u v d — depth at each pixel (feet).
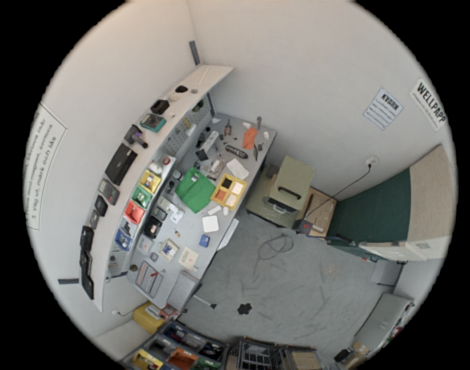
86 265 1.197
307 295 4.976
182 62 2.252
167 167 3.103
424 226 0.902
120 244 2.445
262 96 3.235
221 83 3.327
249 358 2.558
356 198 4.453
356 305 4.162
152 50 1.417
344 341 3.045
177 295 2.724
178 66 2.246
